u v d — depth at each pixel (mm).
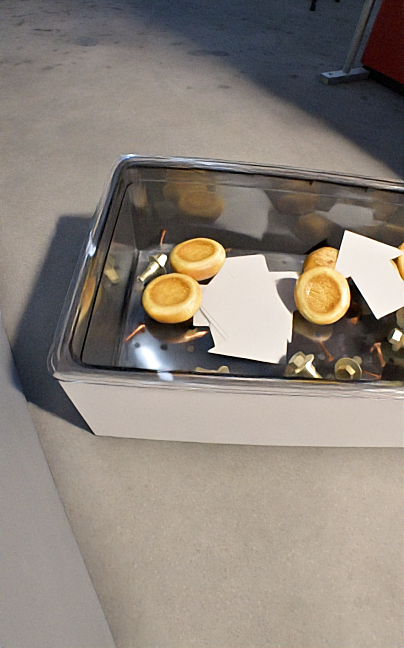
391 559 364
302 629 327
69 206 655
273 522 383
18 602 175
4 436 282
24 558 208
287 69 1126
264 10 1551
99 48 1147
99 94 935
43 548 249
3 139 785
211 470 412
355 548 370
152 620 325
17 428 334
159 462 414
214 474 410
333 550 368
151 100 924
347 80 1103
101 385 298
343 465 422
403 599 344
